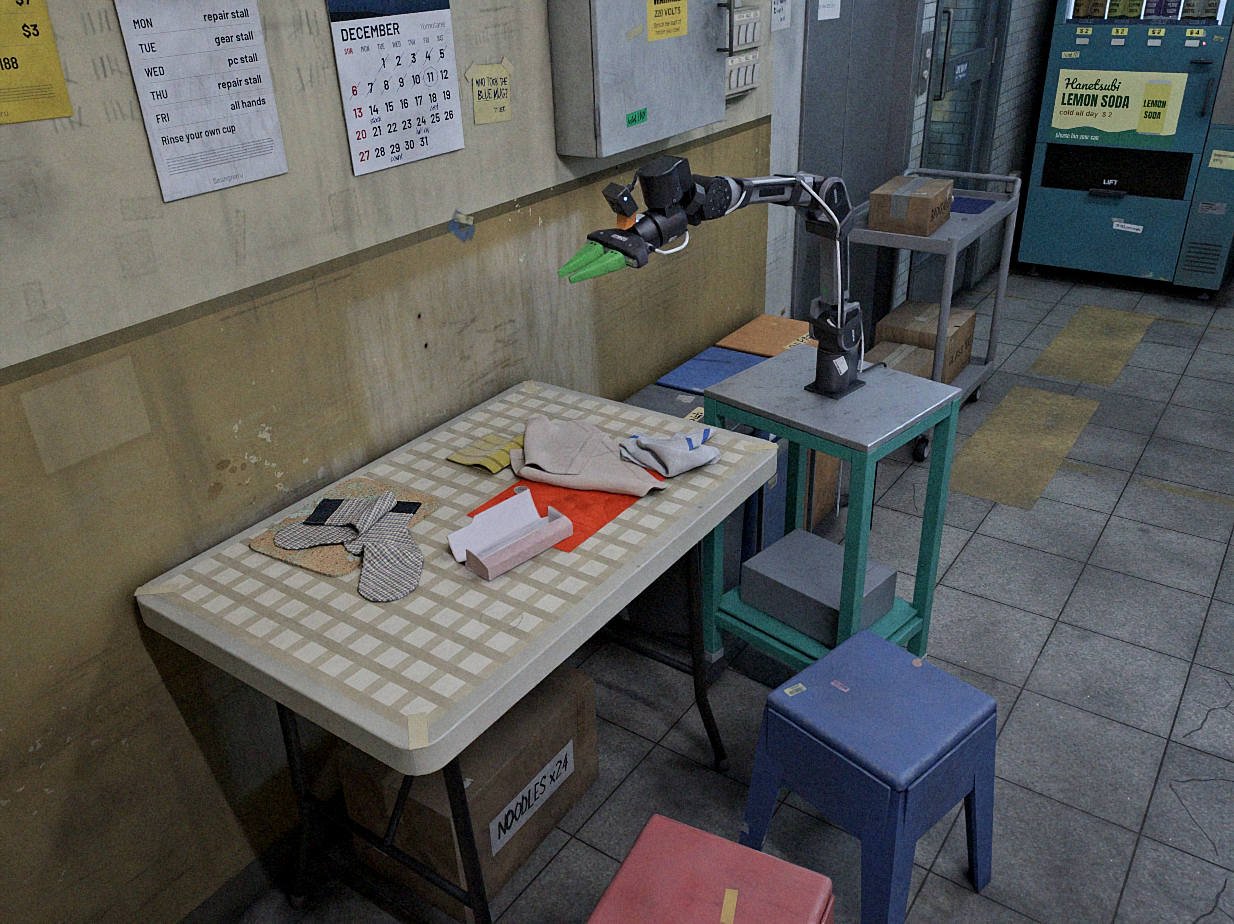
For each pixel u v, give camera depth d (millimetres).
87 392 1347
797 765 1641
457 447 1830
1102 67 4276
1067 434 3361
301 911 1819
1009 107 4531
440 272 1836
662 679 2345
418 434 1894
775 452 1767
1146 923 1731
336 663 1293
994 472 3154
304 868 1788
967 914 1760
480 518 1524
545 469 1696
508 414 1948
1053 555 2735
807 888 1316
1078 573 2656
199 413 1496
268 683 1291
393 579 1451
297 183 1538
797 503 2332
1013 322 4313
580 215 2137
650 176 1472
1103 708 2202
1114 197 4452
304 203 1557
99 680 1468
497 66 1824
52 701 1416
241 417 1559
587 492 1662
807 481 2761
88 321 1325
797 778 1653
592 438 1813
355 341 1710
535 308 2089
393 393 1814
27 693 1382
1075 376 3778
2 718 1362
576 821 1979
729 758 2113
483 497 1663
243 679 1331
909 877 1586
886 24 3331
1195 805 1954
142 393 1413
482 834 1744
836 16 3015
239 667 1323
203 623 1382
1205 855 1851
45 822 1453
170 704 1582
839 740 1555
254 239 1500
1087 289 4653
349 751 1797
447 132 1759
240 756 1727
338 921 1798
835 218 1677
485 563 1436
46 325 1282
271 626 1369
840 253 1767
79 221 1283
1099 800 1975
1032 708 2211
